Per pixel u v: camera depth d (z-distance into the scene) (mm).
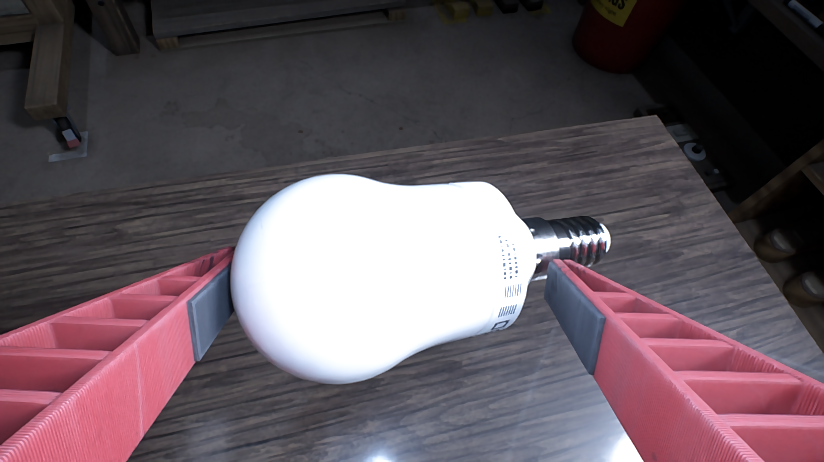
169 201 282
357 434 224
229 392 229
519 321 263
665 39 1557
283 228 79
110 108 1243
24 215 268
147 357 64
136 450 211
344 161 312
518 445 229
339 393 233
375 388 236
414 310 83
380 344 81
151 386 65
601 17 1410
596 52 1492
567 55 1557
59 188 1098
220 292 87
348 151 1243
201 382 230
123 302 75
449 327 91
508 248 91
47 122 1198
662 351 68
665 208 318
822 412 57
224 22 1367
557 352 256
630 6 1325
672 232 307
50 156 1143
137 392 62
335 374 83
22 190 1085
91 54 1344
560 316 96
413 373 242
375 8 1484
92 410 53
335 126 1286
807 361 267
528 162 327
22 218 267
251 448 217
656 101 1477
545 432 233
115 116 1230
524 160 328
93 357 58
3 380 58
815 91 1154
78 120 1211
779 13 901
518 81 1461
